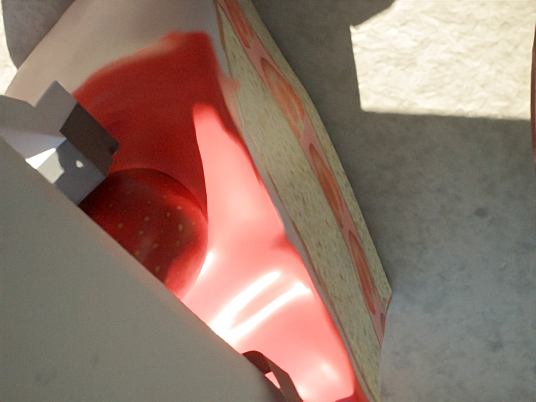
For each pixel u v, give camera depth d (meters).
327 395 0.153
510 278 0.203
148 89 0.140
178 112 0.137
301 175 0.160
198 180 0.138
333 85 0.196
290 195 0.150
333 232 0.167
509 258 0.202
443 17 0.185
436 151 0.196
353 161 0.202
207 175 0.138
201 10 0.146
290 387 0.095
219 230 0.141
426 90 0.192
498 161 0.194
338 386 0.151
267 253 0.142
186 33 0.143
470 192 0.198
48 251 0.075
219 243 0.142
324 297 0.149
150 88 0.140
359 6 0.188
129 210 0.125
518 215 0.197
